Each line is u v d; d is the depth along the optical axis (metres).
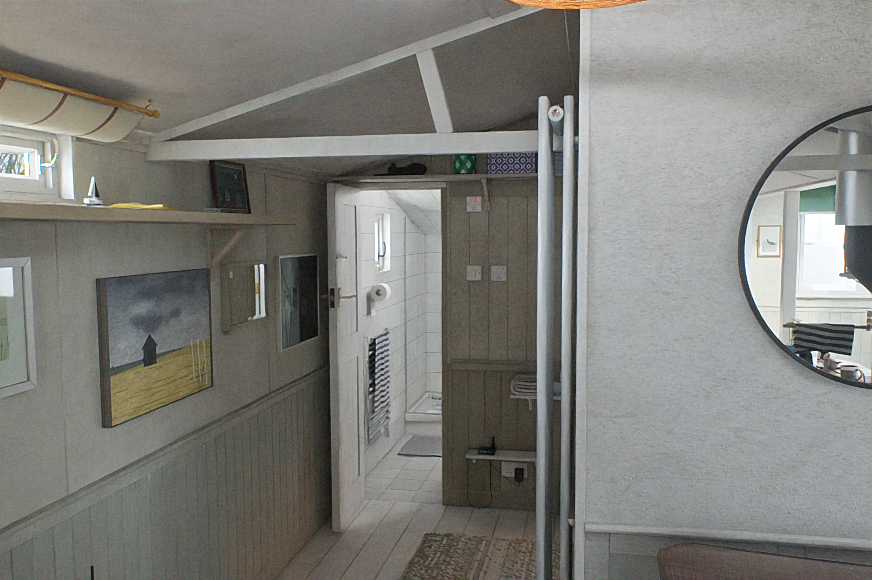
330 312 3.919
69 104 1.785
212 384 2.854
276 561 3.510
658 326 1.837
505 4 2.119
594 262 1.853
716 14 1.754
